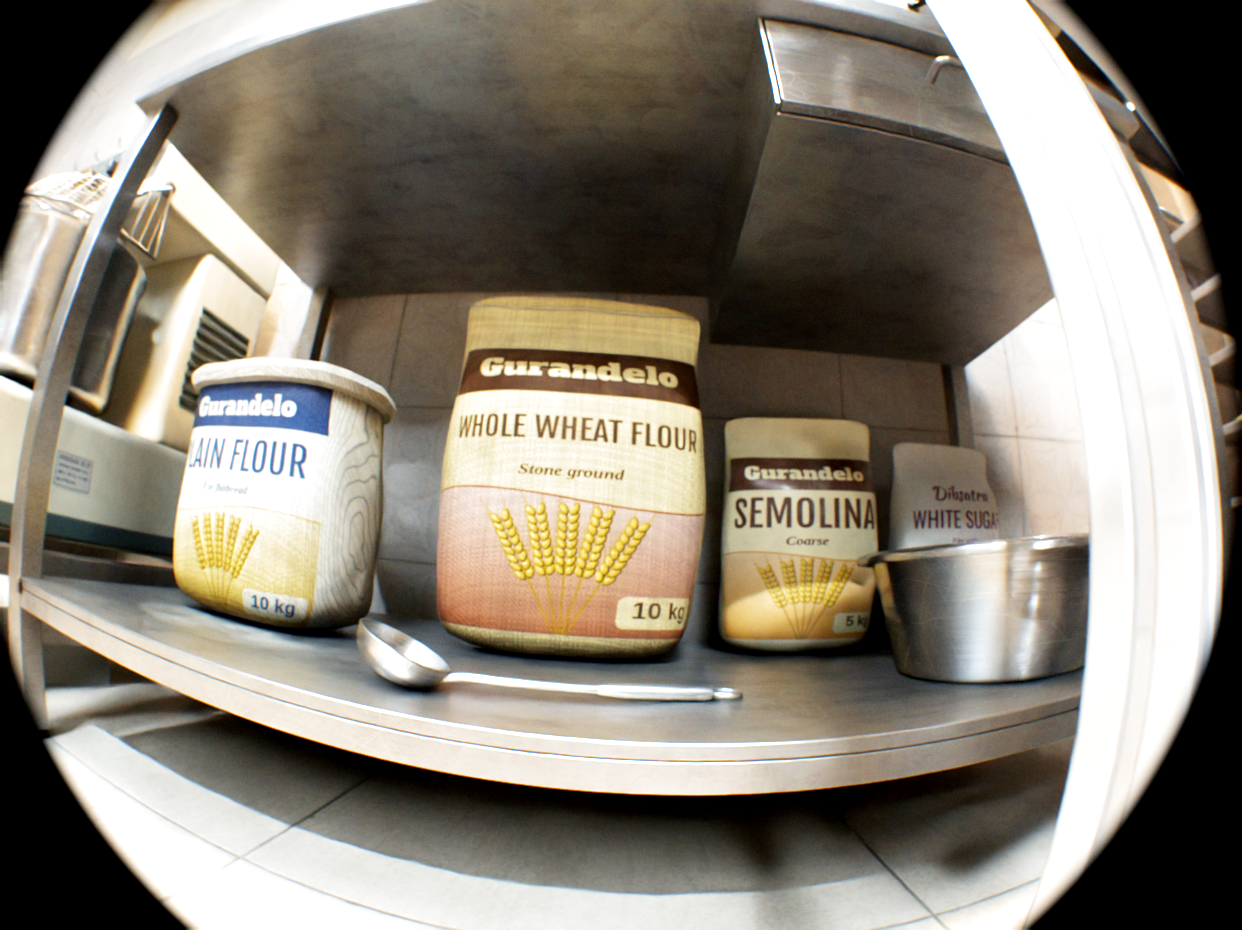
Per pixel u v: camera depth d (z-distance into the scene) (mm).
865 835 478
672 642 630
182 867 258
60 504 497
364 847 412
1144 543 100
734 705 411
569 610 608
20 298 428
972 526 747
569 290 1095
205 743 542
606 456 643
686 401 682
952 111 413
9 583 338
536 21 476
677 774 299
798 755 297
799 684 495
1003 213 485
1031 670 368
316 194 764
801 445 801
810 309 788
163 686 703
